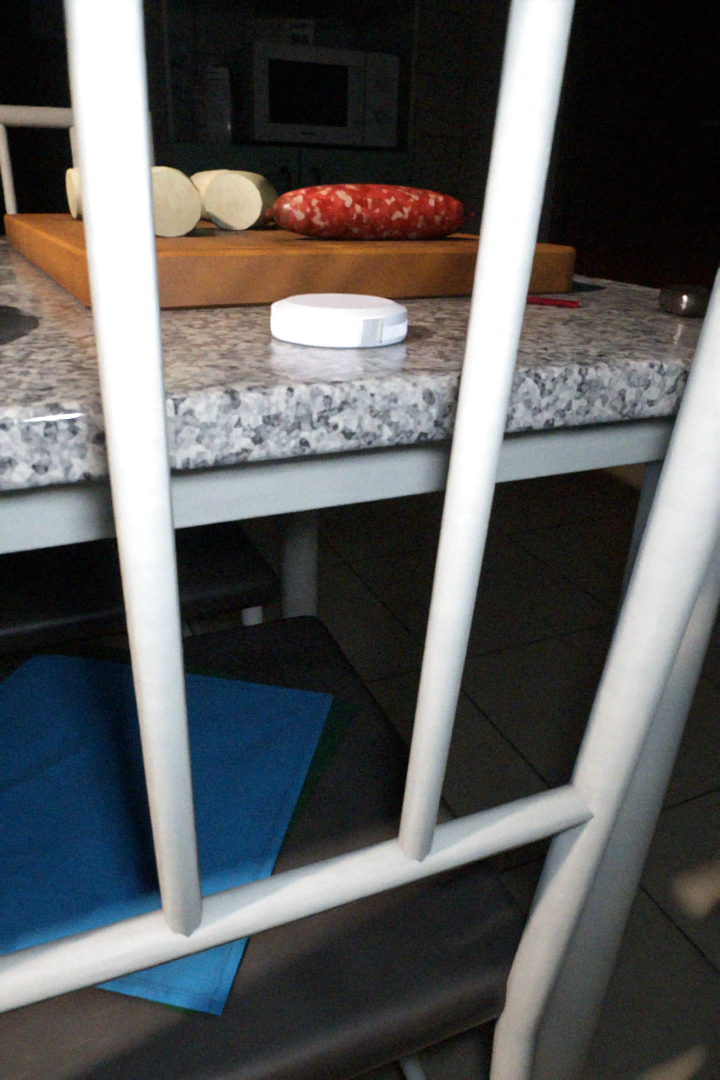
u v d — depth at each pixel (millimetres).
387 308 271
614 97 2610
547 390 249
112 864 409
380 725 528
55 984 212
